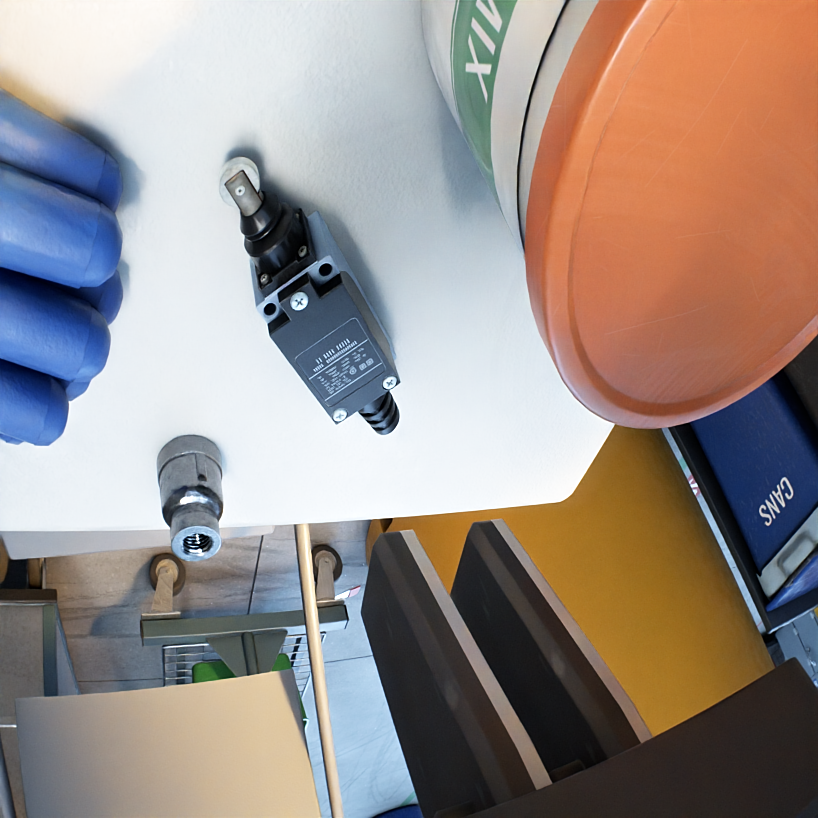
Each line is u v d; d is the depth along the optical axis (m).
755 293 0.140
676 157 0.105
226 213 0.193
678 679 1.146
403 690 0.115
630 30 0.083
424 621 0.110
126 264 0.191
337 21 0.166
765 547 1.352
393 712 0.120
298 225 0.191
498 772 0.087
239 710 0.711
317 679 0.706
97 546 0.734
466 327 0.264
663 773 0.077
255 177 0.176
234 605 1.793
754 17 0.088
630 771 0.077
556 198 0.101
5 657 1.068
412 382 0.274
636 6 0.082
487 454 0.328
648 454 1.502
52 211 0.136
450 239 0.232
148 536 0.755
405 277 0.236
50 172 0.141
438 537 1.480
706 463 1.588
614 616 1.230
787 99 0.103
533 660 0.114
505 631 0.123
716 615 1.254
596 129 0.094
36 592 1.169
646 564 1.291
